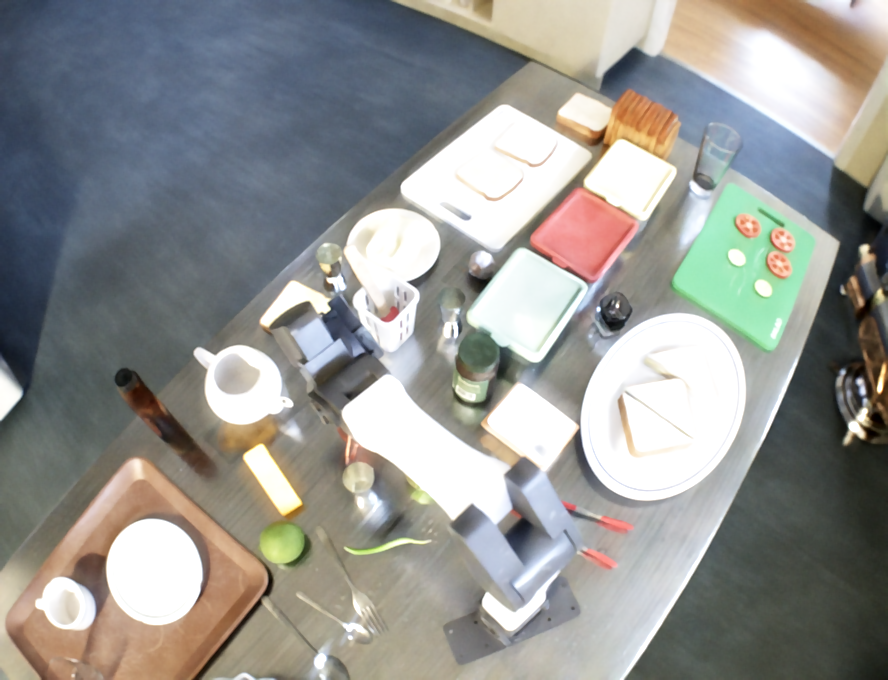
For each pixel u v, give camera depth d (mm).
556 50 2744
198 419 1014
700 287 1157
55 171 2558
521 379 1067
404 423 593
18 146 2673
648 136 1271
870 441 1884
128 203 2438
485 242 1195
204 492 950
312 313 679
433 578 897
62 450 1878
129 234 2352
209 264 2277
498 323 1049
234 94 2790
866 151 2504
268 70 2884
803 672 1536
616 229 1158
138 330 2127
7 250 2318
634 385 1018
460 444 563
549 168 1300
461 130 1370
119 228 2369
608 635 850
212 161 2555
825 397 2040
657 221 1252
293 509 929
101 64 3002
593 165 1327
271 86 2815
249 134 2638
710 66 3031
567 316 1050
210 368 971
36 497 1783
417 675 820
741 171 2608
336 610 867
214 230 2359
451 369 1074
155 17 3236
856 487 1856
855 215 2523
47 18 3398
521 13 2702
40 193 2487
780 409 2017
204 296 2205
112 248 2316
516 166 1300
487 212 1233
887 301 1862
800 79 3070
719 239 1220
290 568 896
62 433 1910
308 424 1017
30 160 2610
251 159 2557
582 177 1307
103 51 3075
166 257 2293
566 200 1181
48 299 2189
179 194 2459
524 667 827
